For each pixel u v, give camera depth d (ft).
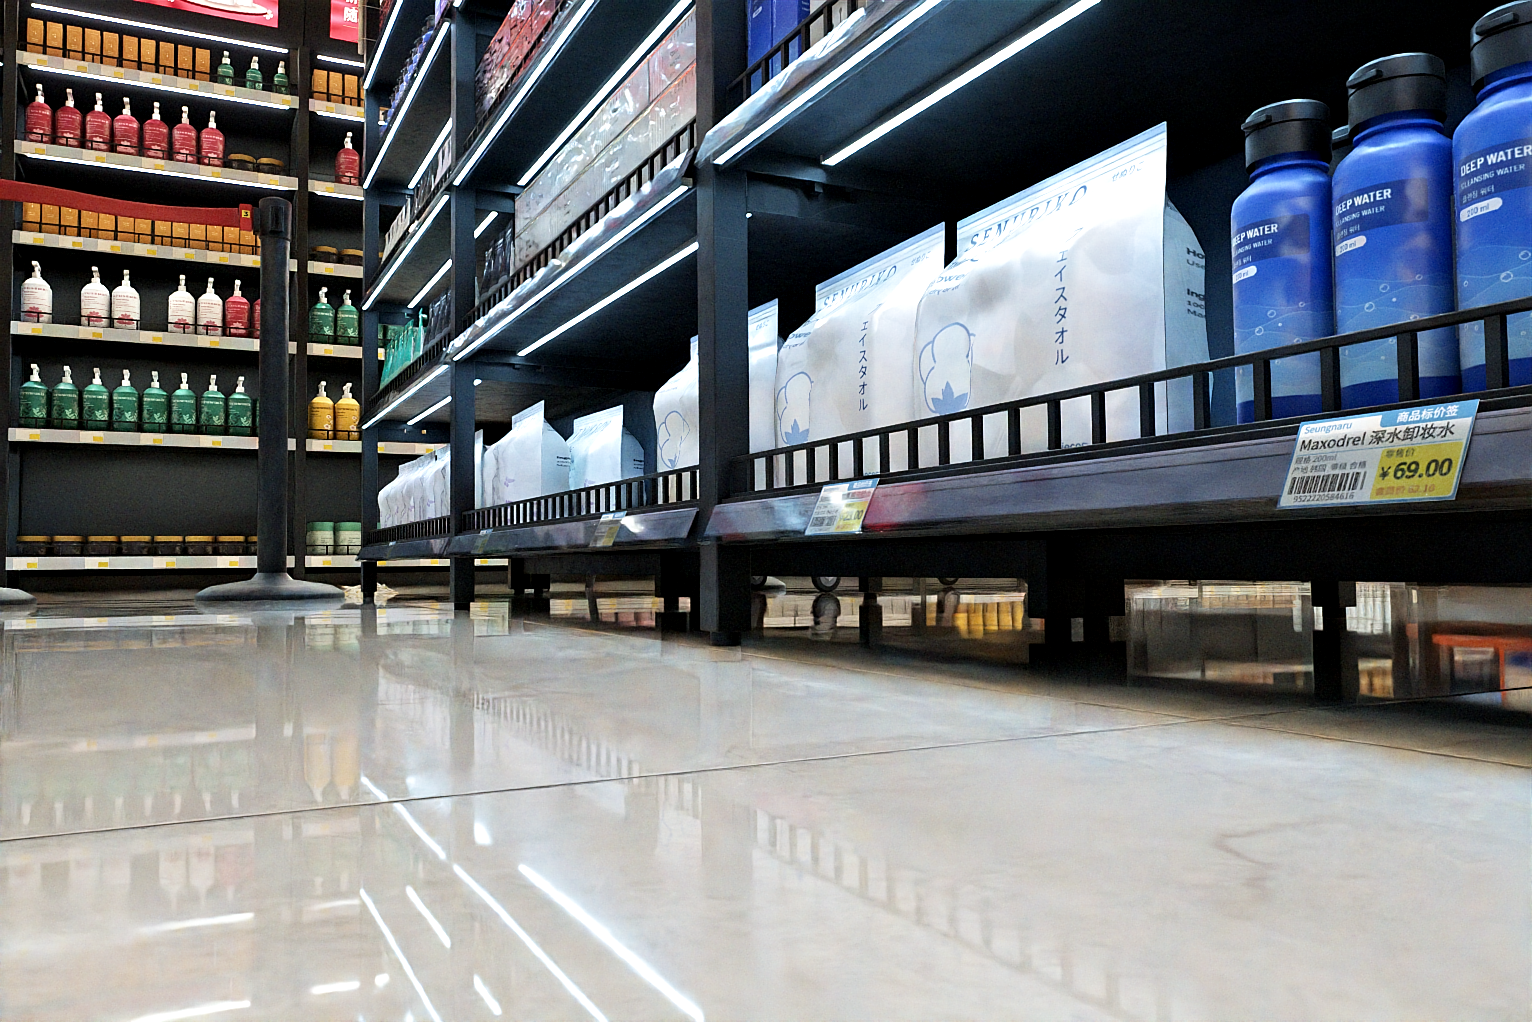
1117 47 2.585
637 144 3.927
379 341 14.237
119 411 12.899
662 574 6.496
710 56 3.162
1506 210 1.356
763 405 3.362
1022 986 0.597
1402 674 2.175
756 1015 0.562
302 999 0.589
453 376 6.033
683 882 0.799
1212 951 0.647
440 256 7.660
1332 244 1.630
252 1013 0.571
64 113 12.779
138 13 13.111
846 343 2.700
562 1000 0.584
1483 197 1.380
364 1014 0.568
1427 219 1.477
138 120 14.106
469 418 6.025
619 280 4.646
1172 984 0.597
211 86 13.319
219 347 13.232
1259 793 1.083
